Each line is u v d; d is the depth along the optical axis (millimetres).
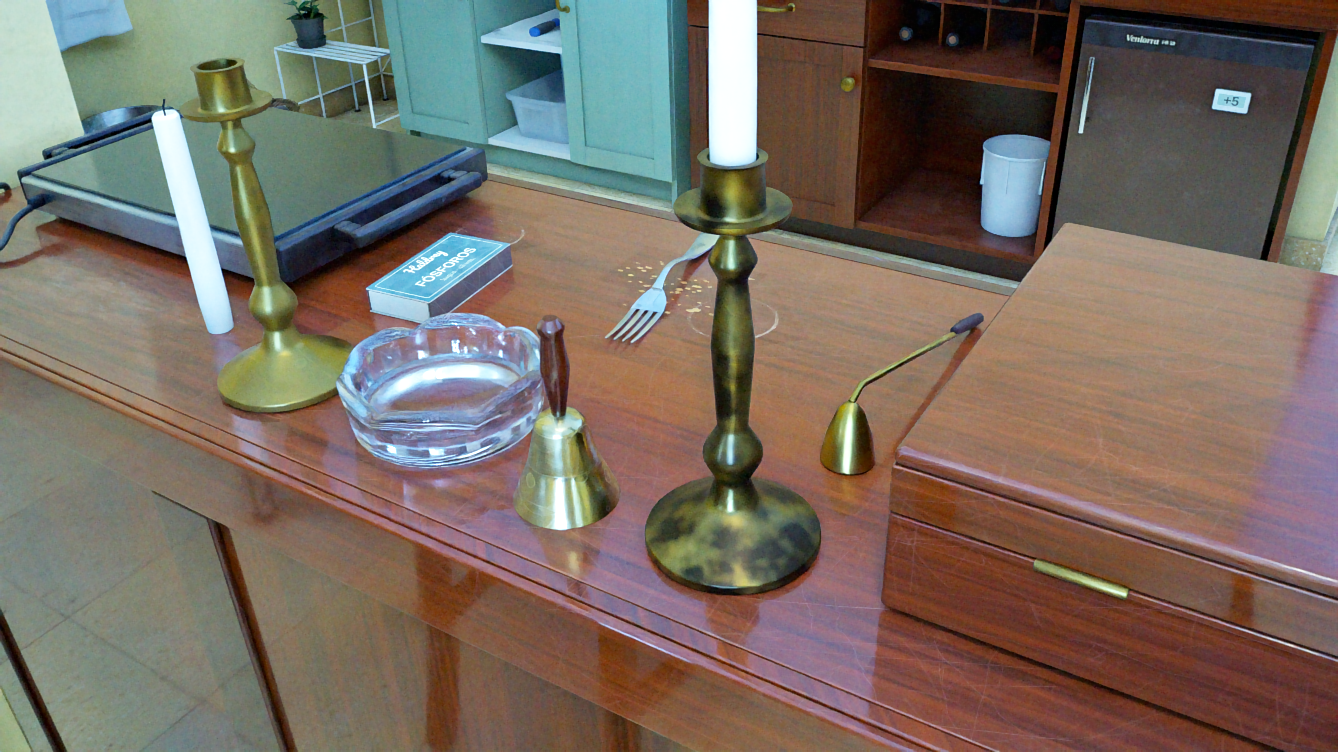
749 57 460
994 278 2653
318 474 661
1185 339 574
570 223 968
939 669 515
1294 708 449
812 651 528
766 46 2633
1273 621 437
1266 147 2172
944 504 497
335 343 771
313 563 680
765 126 2744
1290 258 2637
